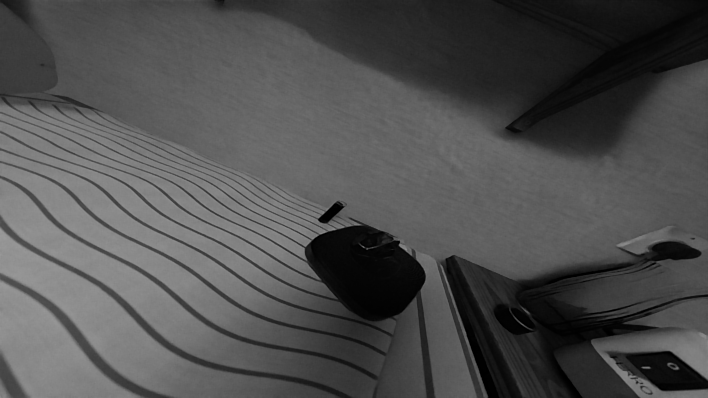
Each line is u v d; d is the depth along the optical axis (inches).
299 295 6.59
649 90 8.92
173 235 6.77
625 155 10.31
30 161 7.23
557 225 12.95
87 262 5.05
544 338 10.32
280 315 5.75
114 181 7.97
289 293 6.51
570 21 7.90
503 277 15.46
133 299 4.73
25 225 5.26
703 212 10.90
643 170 10.48
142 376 3.72
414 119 11.49
